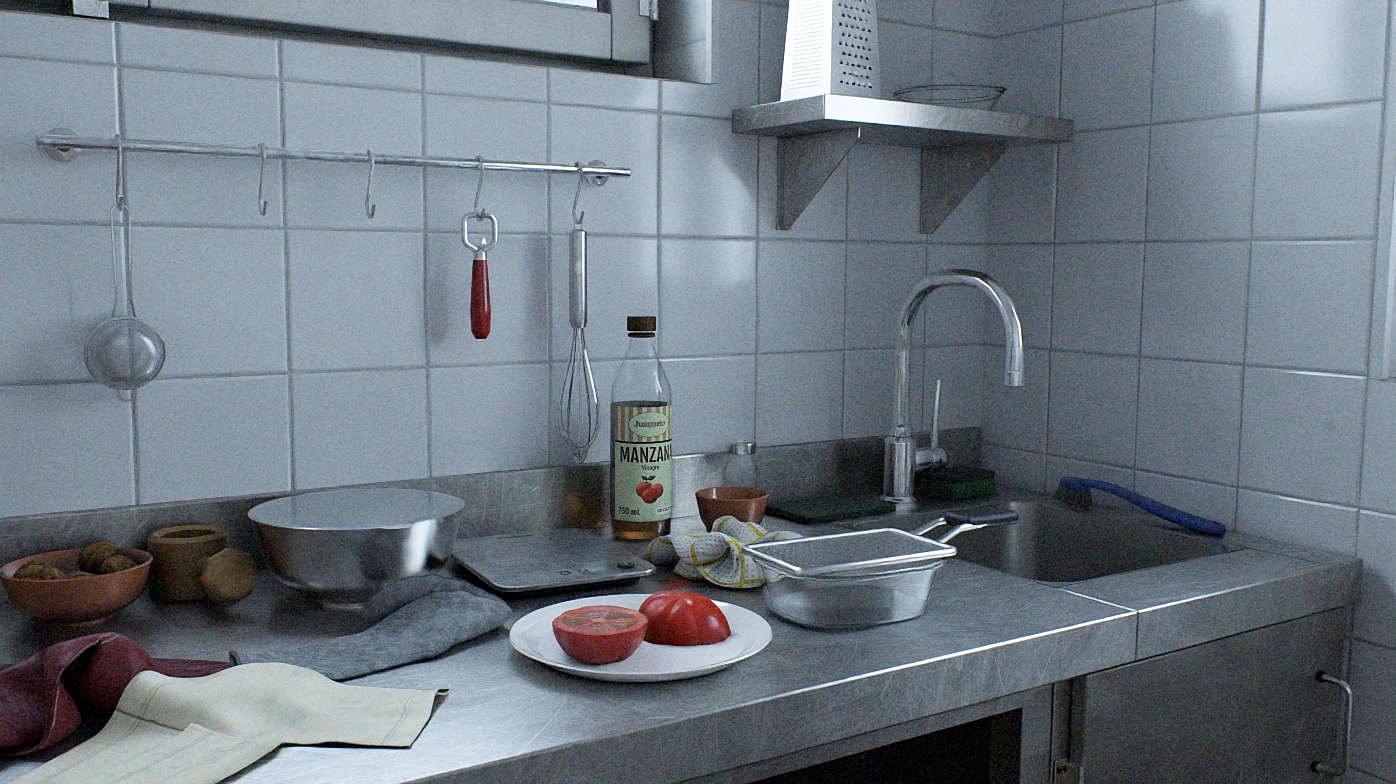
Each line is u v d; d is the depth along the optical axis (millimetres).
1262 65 1453
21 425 1154
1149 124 1589
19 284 1143
